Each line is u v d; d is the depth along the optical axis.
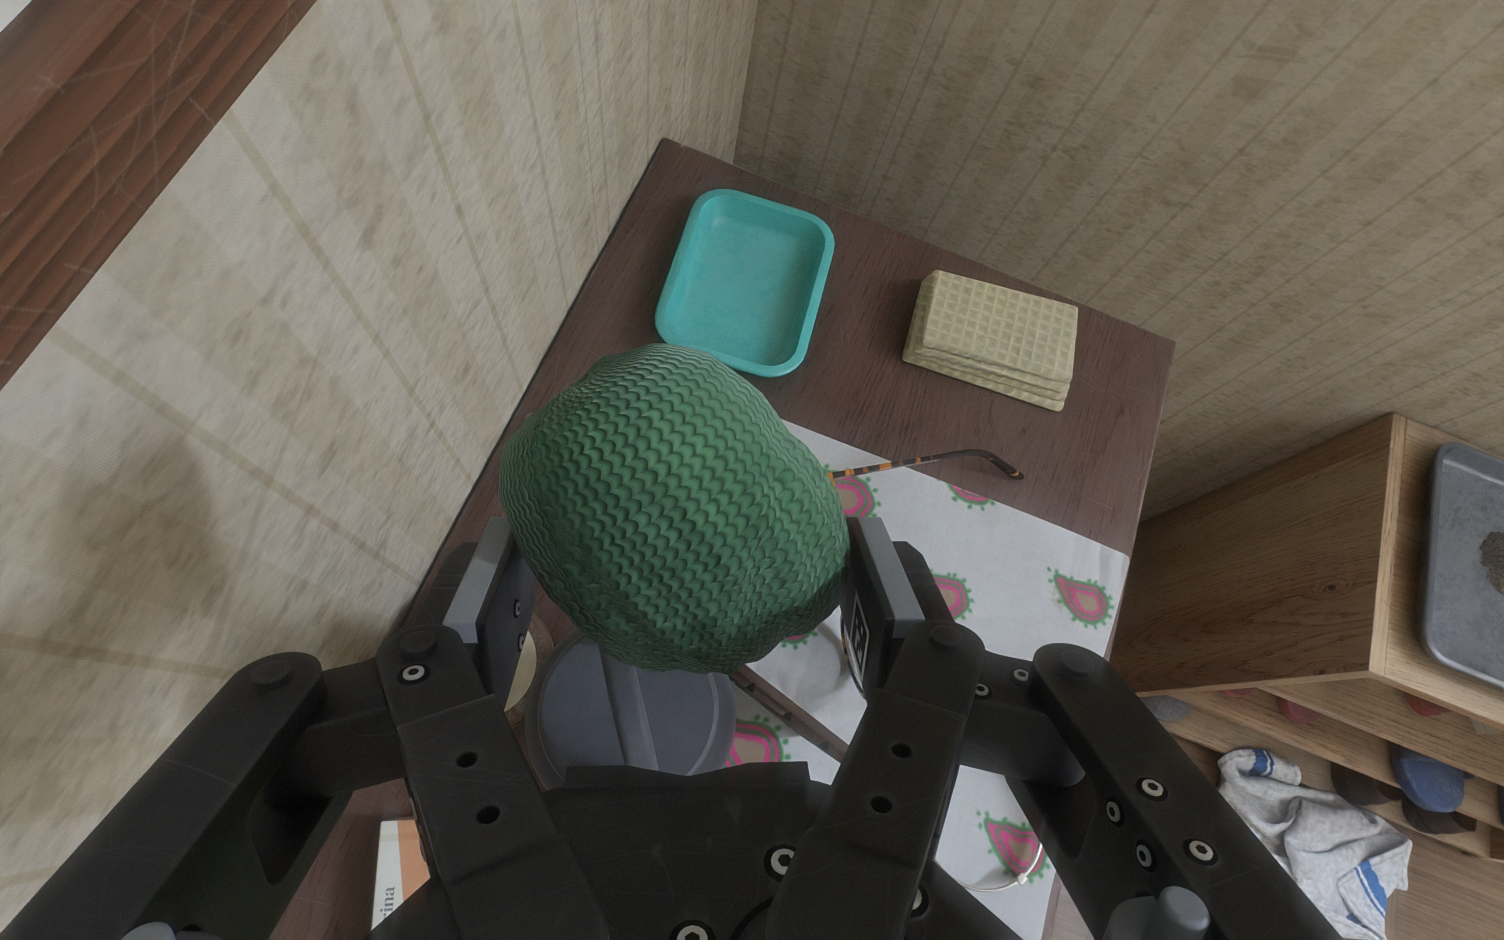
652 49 0.480
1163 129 0.669
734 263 0.540
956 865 0.439
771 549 0.135
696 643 0.140
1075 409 0.542
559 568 0.136
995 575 0.496
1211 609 1.040
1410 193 0.642
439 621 0.132
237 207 0.210
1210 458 1.077
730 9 0.620
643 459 0.124
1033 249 0.848
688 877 0.087
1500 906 1.274
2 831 0.216
